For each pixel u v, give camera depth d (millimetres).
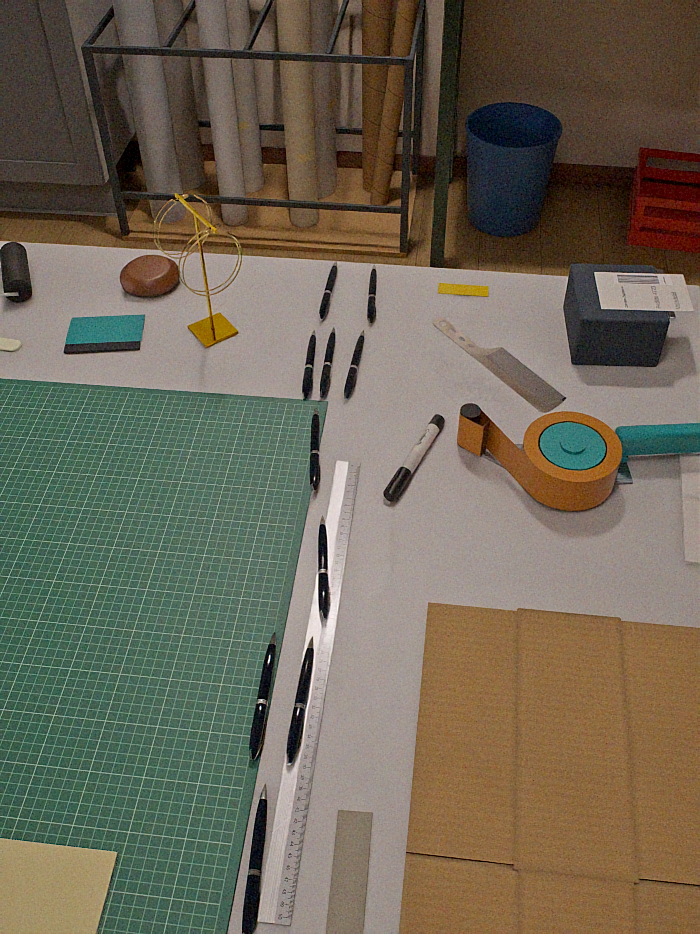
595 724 867
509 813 812
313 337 1241
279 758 857
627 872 776
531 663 911
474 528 1034
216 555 1010
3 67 2684
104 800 828
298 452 1111
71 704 892
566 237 2971
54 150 2865
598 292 1192
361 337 1240
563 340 1246
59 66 2653
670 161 3090
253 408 1162
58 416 1157
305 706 890
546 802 818
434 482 1080
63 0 2519
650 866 779
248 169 3074
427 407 1163
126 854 796
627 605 964
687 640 926
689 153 2987
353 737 870
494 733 863
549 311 1288
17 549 1018
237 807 823
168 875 784
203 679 909
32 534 1032
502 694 889
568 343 1237
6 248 1341
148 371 1215
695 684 893
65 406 1168
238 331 1267
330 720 882
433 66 2959
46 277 1355
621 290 1194
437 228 2727
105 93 2869
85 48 2534
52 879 777
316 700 894
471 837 798
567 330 1246
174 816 818
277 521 1040
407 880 779
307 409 1159
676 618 952
